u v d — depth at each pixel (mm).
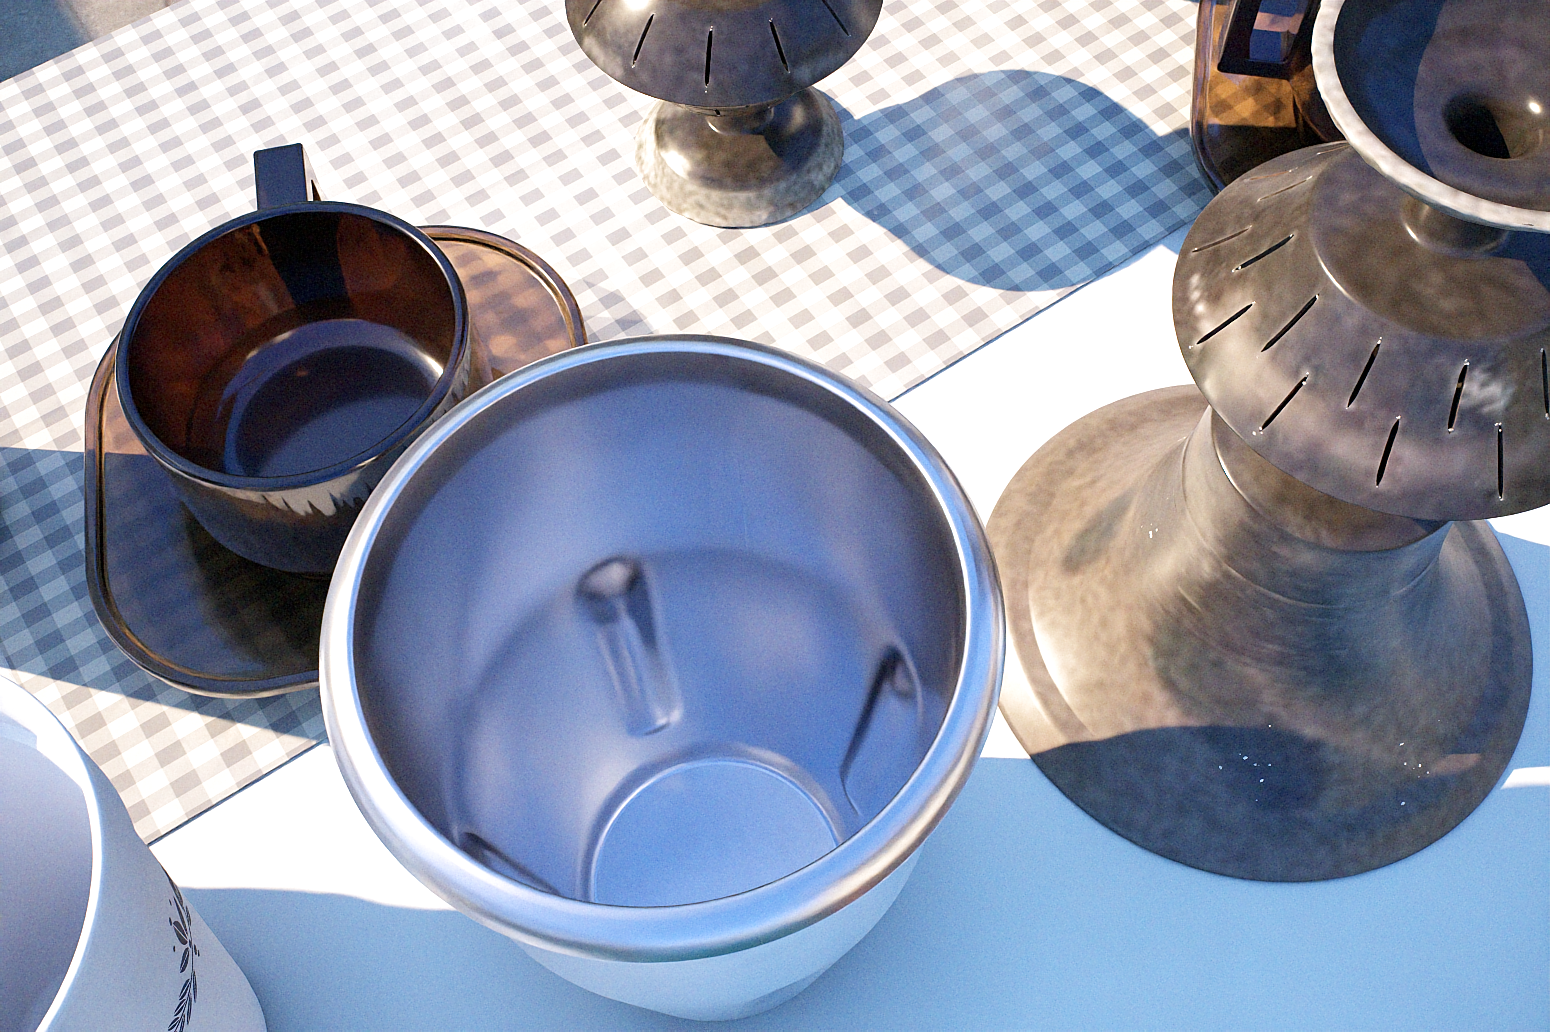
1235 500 349
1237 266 307
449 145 523
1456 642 405
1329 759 392
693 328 484
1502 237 285
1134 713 402
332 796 416
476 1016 387
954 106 525
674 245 500
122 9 1354
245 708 428
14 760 309
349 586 263
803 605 355
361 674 259
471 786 334
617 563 347
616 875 402
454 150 522
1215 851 396
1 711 292
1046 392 470
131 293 497
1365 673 381
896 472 279
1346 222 291
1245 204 318
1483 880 396
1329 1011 381
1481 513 291
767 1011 386
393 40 548
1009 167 511
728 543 346
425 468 276
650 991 286
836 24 441
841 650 358
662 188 507
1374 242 288
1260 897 395
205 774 419
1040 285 488
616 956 236
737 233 502
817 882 237
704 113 467
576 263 498
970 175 510
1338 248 289
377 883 404
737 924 235
